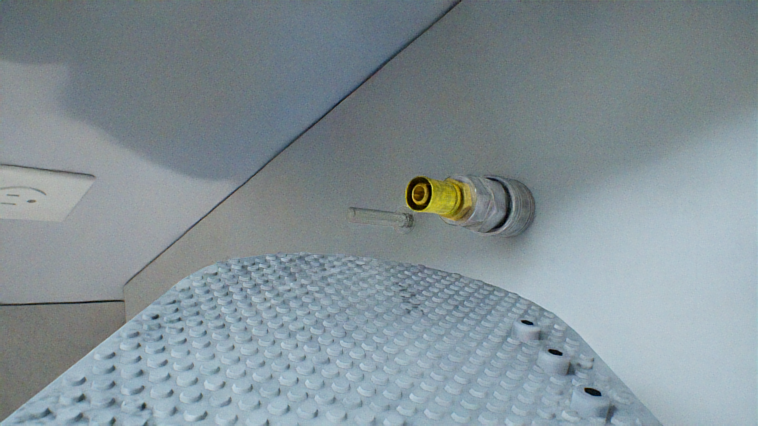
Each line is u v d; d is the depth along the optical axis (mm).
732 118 192
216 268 133
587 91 231
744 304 185
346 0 265
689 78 203
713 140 196
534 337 114
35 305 545
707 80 199
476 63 273
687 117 203
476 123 270
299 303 115
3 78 252
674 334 199
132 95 289
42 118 286
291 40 282
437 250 280
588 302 223
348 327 107
